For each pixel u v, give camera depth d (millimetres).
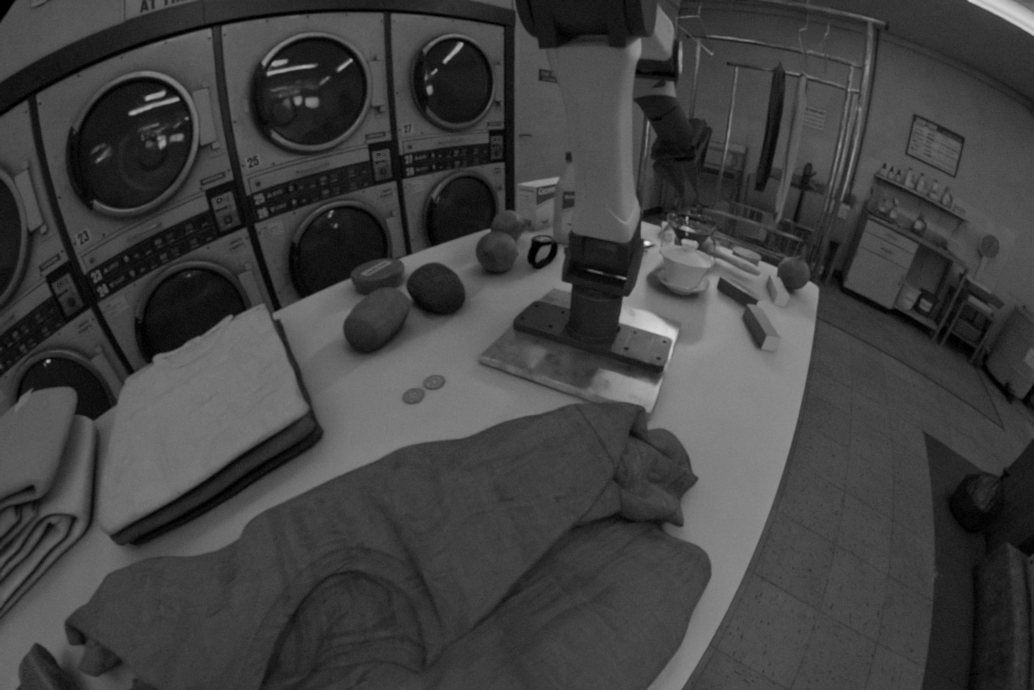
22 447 120
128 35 363
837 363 1890
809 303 602
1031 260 1217
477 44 1560
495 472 226
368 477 229
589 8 157
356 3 999
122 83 466
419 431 341
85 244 653
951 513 939
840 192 781
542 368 401
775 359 445
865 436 1392
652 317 495
